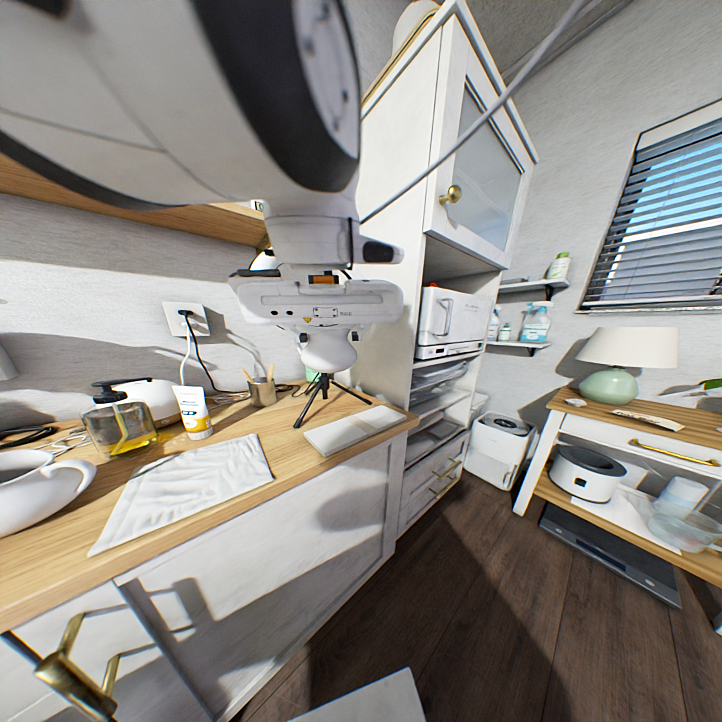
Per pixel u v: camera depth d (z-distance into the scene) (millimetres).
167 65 64
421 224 384
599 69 679
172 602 249
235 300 544
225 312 538
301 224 160
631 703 417
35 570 165
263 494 249
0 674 168
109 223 387
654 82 612
